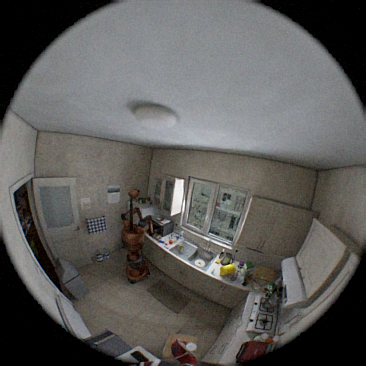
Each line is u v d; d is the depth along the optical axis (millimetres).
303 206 1066
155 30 101
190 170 2197
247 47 120
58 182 1039
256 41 90
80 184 1506
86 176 1591
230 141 1092
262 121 495
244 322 445
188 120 754
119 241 2373
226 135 931
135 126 1010
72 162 1313
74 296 522
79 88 269
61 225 1081
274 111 359
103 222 1918
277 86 211
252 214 1294
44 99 187
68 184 1204
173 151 2431
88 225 1624
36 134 582
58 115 461
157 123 698
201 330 684
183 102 506
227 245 1839
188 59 214
